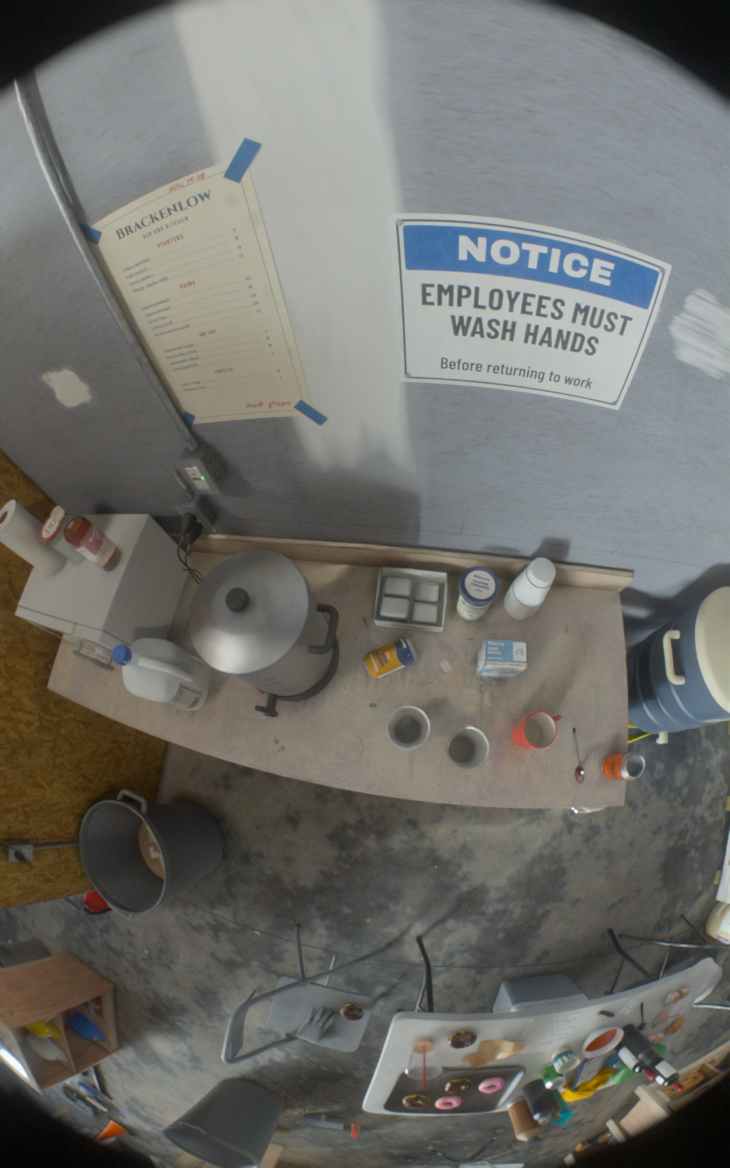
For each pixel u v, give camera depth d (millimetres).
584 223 225
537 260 289
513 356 422
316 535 964
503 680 838
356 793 1553
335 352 475
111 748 1314
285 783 1605
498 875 1290
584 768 713
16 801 769
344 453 672
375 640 924
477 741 741
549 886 1216
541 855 1297
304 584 635
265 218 291
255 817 1541
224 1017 984
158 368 515
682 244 183
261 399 572
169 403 571
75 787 1072
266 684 684
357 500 800
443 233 289
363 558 980
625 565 810
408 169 223
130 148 160
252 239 317
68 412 610
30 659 923
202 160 205
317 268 355
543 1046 413
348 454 673
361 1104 597
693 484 510
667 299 259
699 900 914
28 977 614
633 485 571
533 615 896
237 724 869
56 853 886
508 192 223
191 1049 815
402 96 136
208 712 889
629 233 209
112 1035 729
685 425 413
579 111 94
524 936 1115
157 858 1268
